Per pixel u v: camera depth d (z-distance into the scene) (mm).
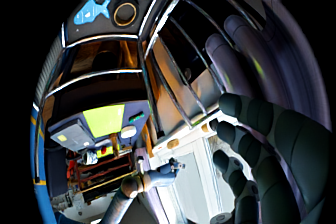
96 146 534
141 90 433
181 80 453
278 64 67
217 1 134
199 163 693
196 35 296
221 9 152
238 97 76
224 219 75
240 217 54
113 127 458
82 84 474
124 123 502
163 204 1146
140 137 1300
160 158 1216
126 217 2400
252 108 60
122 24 134
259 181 51
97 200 2782
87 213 2104
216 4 148
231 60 99
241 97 72
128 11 111
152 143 946
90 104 242
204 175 674
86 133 294
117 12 88
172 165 466
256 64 70
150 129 924
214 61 128
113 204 270
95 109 242
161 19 122
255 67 75
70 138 201
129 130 553
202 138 630
